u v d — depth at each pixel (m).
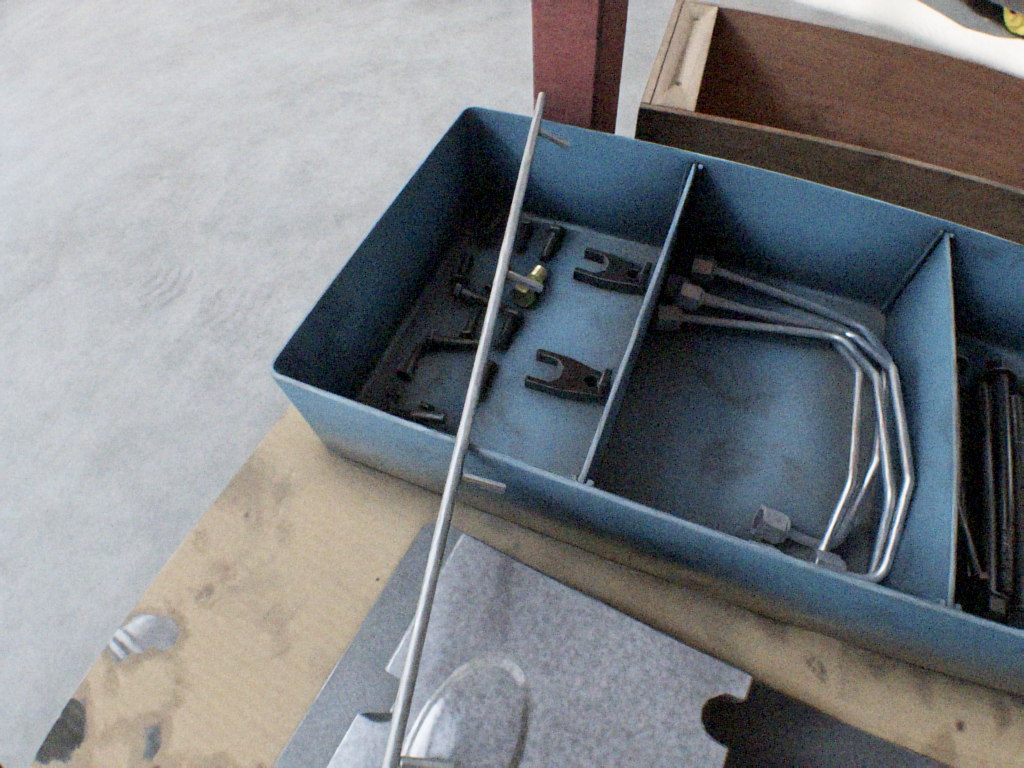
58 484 0.502
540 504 0.276
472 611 0.239
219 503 0.336
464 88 0.827
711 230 0.400
